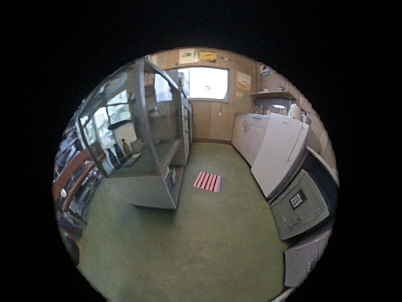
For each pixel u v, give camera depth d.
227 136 1.567
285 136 0.316
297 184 0.307
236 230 0.531
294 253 0.175
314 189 0.149
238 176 0.935
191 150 1.404
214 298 0.192
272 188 0.571
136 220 0.571
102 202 0.649
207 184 0.838
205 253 0.437
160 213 0.631
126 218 0.570
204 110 1.159
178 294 0.220
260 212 0.610
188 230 0.548
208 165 1.074
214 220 0.597
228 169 1.023
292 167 0.338
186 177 0.916
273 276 0.190
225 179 0.895
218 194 0.760
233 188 0.807
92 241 0.294
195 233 0.534
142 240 0.468
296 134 0.201
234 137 1.407
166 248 0.452
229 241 0.482
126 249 0.390
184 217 0.616
